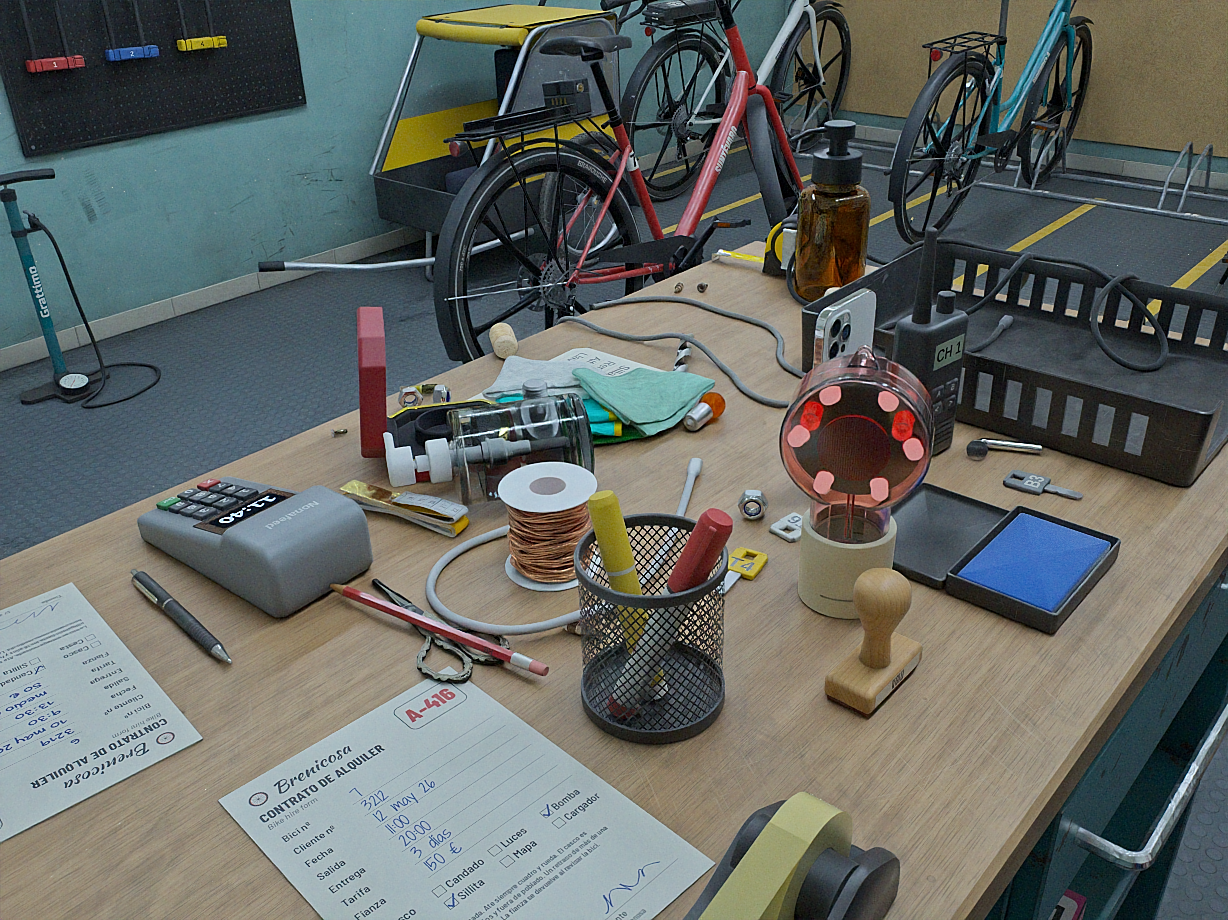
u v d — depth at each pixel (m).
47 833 0.544
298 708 0.620
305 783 0.567
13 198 2.999
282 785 0.566
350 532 0.712
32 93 3.229
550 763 0.574
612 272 3.144
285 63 3.806
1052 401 0.842
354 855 0.524
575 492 0.702
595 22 3.883
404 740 0.593
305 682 0.640
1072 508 0.785
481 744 0.589
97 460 2.871
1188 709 1.179
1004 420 0.878
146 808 0.557
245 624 0.691
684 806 0.547
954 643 0.654
